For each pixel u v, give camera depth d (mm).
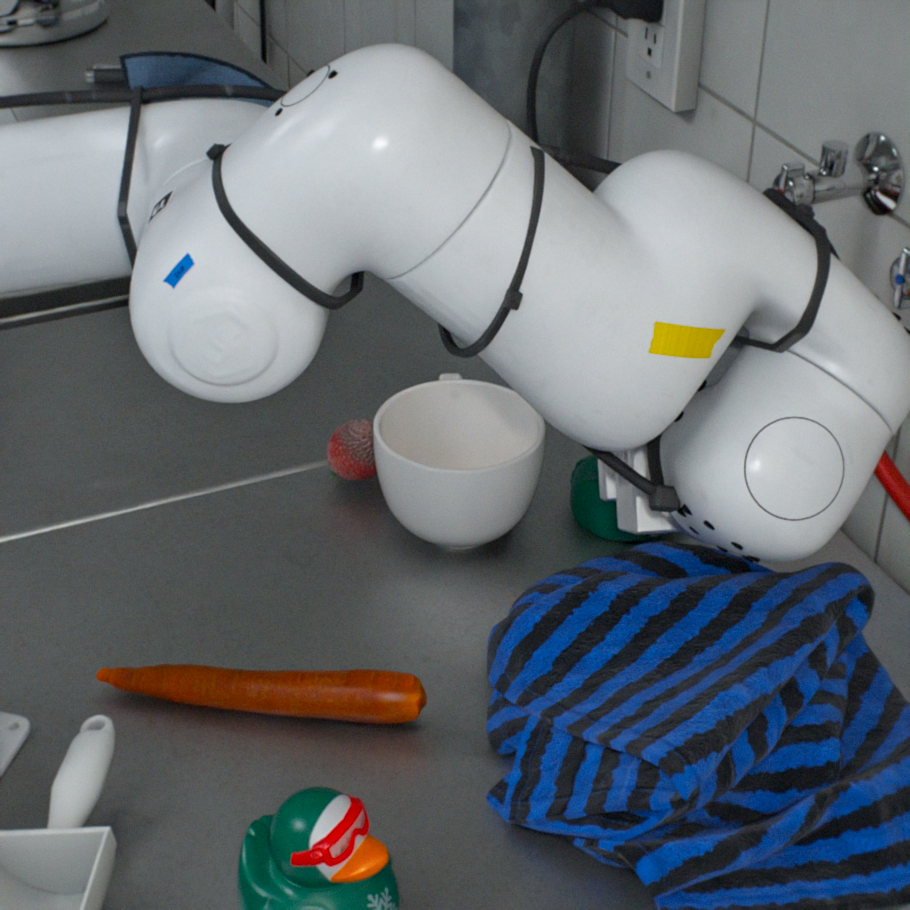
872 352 710
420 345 1200
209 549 1001
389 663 918
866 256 1094
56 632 937
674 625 865
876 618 953
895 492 1048
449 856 804
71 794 786
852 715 876
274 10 2112
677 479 733
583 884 791
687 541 1011
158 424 1112
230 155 650
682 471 726
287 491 1050
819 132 1111
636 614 871
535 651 872
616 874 796
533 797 813
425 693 874
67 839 760
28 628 940
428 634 938
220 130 725
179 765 852
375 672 870
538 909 778
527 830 818
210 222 642
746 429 706
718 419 717
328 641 933
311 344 669
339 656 922
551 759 825
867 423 716
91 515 1028
